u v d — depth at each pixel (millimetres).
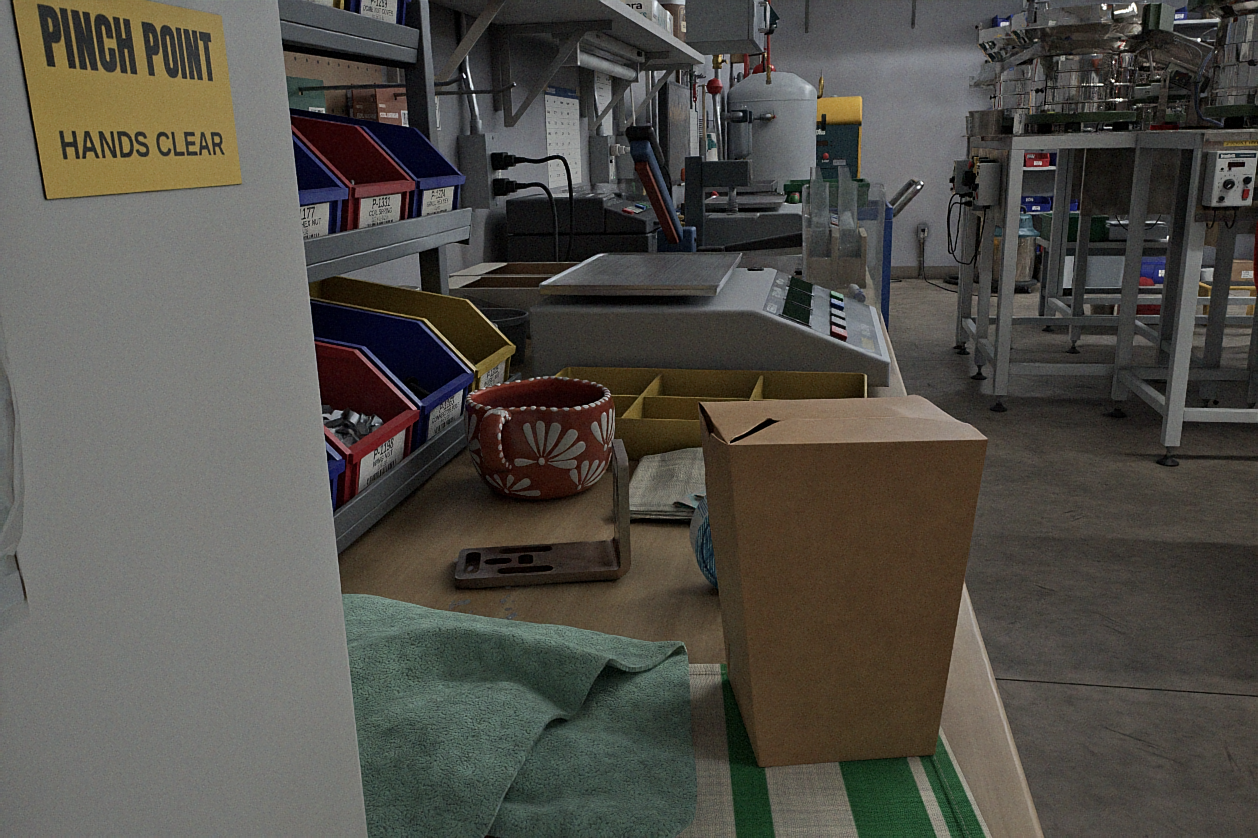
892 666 388
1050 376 4927
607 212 1734
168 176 202
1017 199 4104
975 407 4405
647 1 2086
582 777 385
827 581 376
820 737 395
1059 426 4088
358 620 488
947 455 367
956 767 394
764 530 368
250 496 234
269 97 238
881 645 385
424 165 892
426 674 437
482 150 1624
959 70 7952
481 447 670
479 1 1473
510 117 1810
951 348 5631
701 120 4780
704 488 685
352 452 610
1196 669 2227
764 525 368
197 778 217
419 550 630
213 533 220
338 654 279
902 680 391
